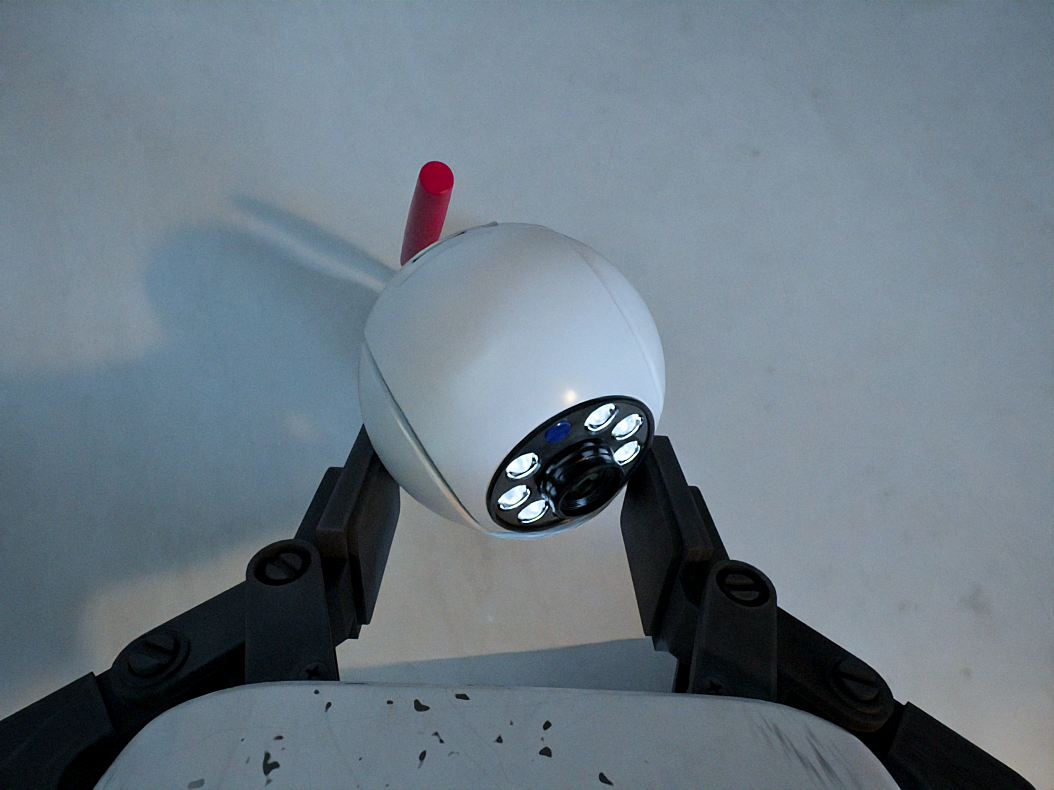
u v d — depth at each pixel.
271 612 0.087
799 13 0.293
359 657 0.228
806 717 0.072
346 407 0.255
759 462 0.236
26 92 0.317
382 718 0.067
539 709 0.070
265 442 0.254
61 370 0.270
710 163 0.274
